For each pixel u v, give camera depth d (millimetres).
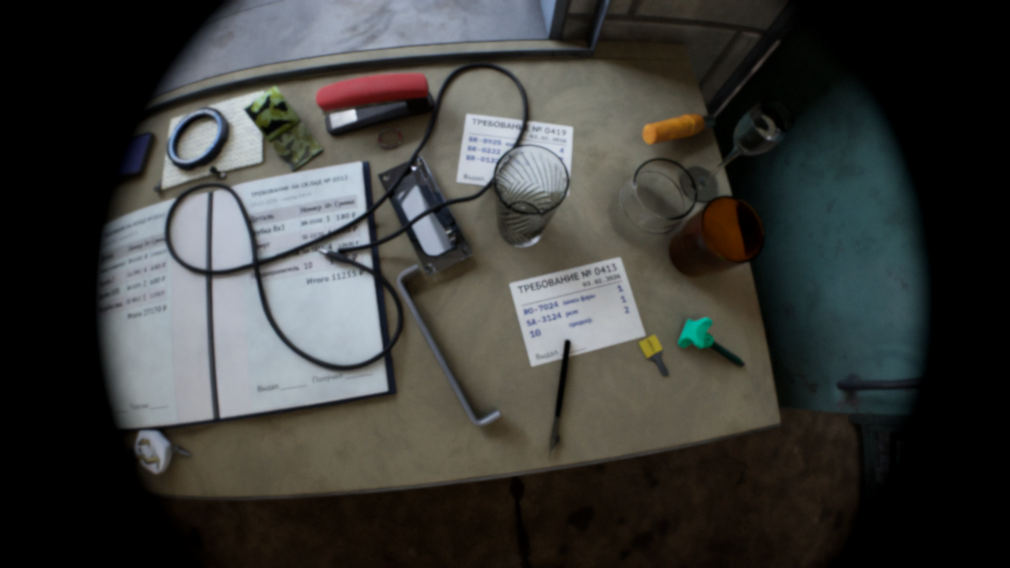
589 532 1284
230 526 1184
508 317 440
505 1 536
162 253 406
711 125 503
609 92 514
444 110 488
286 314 409
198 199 427
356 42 502
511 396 423
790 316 574
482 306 441
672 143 505
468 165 474
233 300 408
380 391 403
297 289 416
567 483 1313
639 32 524
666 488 1333
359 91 421
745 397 443
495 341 434
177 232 413
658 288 462
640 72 526
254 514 1203
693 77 534
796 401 560
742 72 619
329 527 1220
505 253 456
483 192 455
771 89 571
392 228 451
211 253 425
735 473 1361
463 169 472
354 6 516
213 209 429
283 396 392
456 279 445
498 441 413
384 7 518
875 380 415
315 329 409
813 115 491
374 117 470
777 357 605
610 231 472
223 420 389
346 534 1220
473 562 1236
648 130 470
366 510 1243
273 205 432
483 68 506
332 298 417
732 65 599
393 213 455
